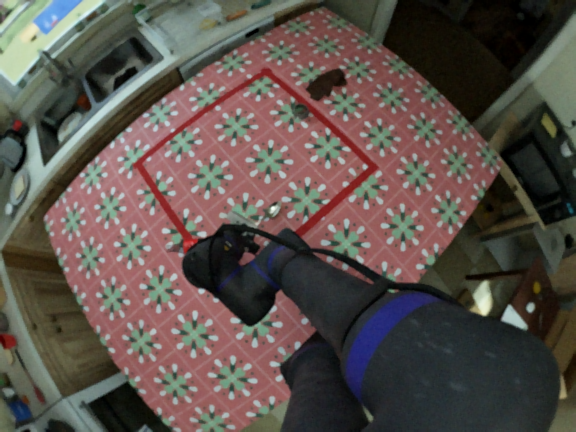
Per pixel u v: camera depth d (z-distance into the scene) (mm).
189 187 984
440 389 100
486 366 92
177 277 912
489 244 1669
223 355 850
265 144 1017
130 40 1133
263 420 1500
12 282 905
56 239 946
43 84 977
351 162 996
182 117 1055
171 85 1189
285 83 1082
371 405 148
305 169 992
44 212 1104
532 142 792
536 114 823
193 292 900
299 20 1186
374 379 150
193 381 826
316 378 371
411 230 936
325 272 349
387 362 148
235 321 877
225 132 1032
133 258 927
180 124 1047
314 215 954
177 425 779
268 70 1101
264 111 1051
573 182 710
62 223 962
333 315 258
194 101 1072
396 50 2155
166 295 897
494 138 1064
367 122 1035
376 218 948
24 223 1005
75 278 908
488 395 78
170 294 898
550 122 750
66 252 933
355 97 1064
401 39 2198
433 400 98
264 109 1053
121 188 990
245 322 600
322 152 1006
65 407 693
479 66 2156
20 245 1059
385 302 198
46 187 1009
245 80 1090
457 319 138
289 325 872
